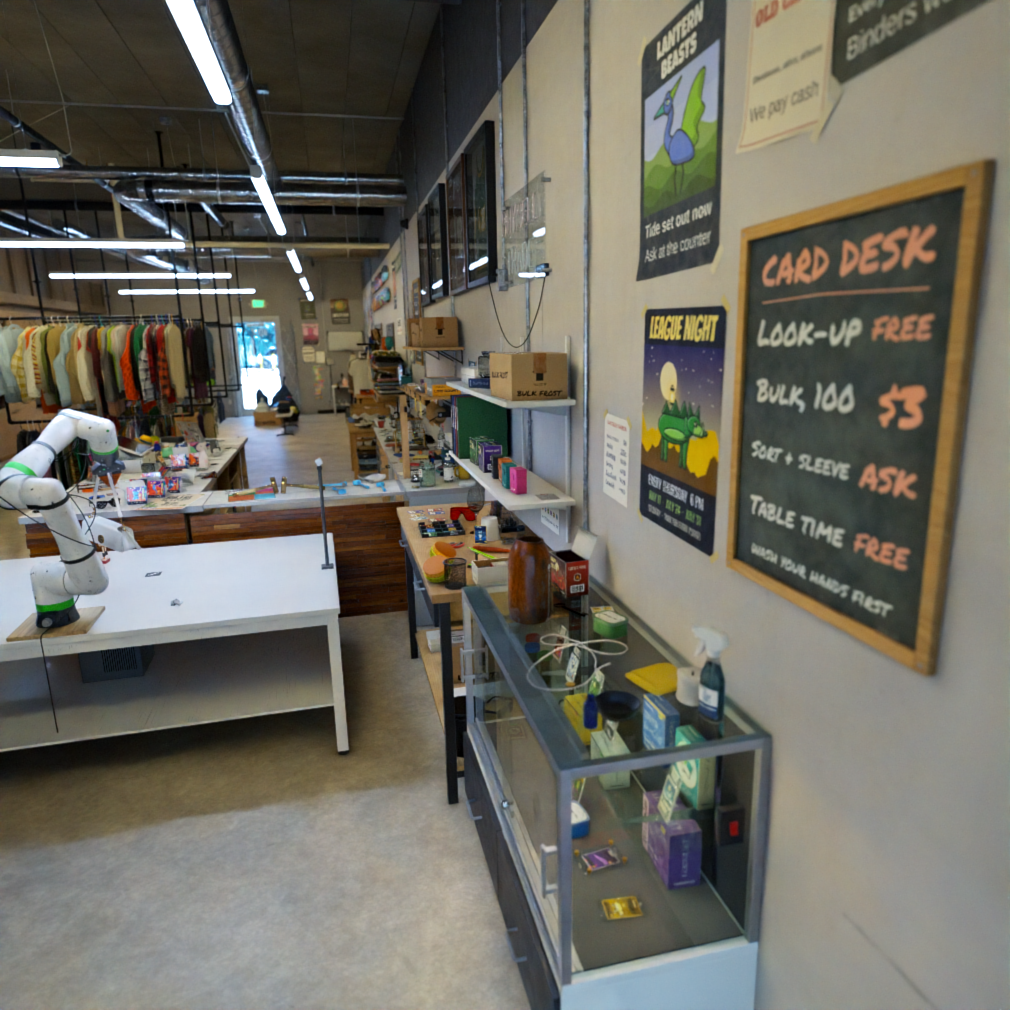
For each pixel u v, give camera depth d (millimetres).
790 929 1617
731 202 1631
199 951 2250
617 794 2321
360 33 5342
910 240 1129
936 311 1091
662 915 1834
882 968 1332
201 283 16195
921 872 1220
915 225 1118
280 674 3579
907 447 1167
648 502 2188
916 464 1151
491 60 3667
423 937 2285
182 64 5861
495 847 2251
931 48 1077
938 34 1064
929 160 1096
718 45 1632
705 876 1968
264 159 6100
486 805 2358
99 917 2393
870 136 1209
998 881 1072
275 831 2794
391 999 2073
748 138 1537
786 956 1641
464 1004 2052
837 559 1354
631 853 2056
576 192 2604
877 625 1264
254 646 3914
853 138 1247
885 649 1235
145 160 8893
